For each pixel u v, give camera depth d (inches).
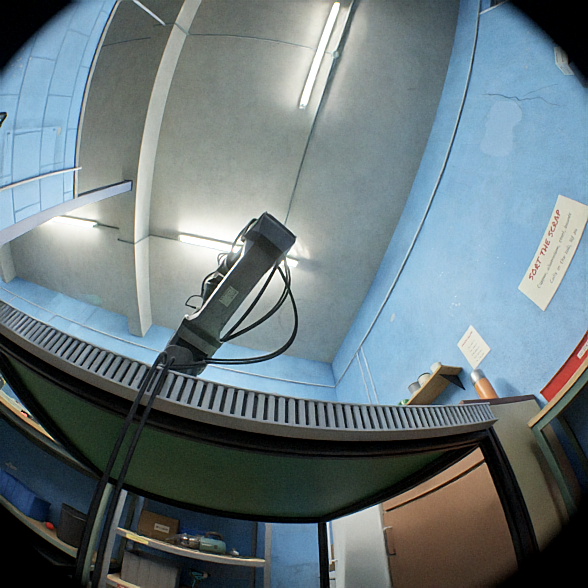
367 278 100.38
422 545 15.52
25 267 93.94
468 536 11.26
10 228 24.93
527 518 5.46
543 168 26.10
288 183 81.09
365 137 71.94
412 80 58.71
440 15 39.10
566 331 21.16
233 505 25.51
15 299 83.19
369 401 77.25
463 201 52.10
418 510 19.84
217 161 76.34
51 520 23.41
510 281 35.45
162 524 37.17
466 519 13.00
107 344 92.04
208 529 45.98
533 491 10.18
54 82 19.52
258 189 82.07
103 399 9.04
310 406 10.98
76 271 96.94
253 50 55.13
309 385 109.29
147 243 90.31
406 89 60.99
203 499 24.62
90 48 21.86
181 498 26.49
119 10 34.00
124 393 9.03
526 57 19.43
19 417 30.65
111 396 9.63
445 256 57.79
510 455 14.83
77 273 97.56
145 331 105.88
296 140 73.22
